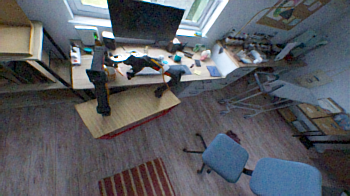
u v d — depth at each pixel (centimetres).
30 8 76.4
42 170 103.9
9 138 108.3
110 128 82.6
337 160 176.1
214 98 215.8
